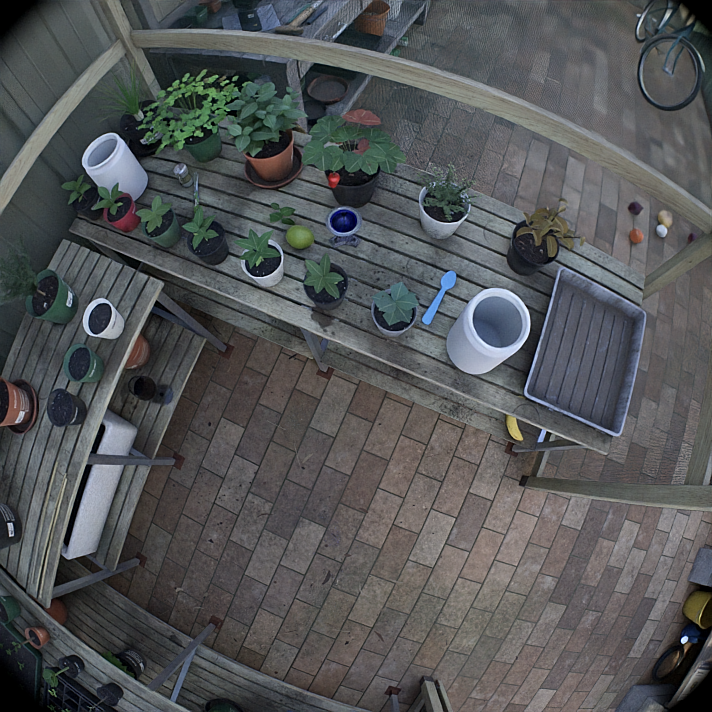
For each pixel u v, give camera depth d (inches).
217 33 35.53
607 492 38.39
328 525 65.28
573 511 64.60
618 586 60.64
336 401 69.66
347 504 65.96
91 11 32.97
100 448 48.69
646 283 45.89
